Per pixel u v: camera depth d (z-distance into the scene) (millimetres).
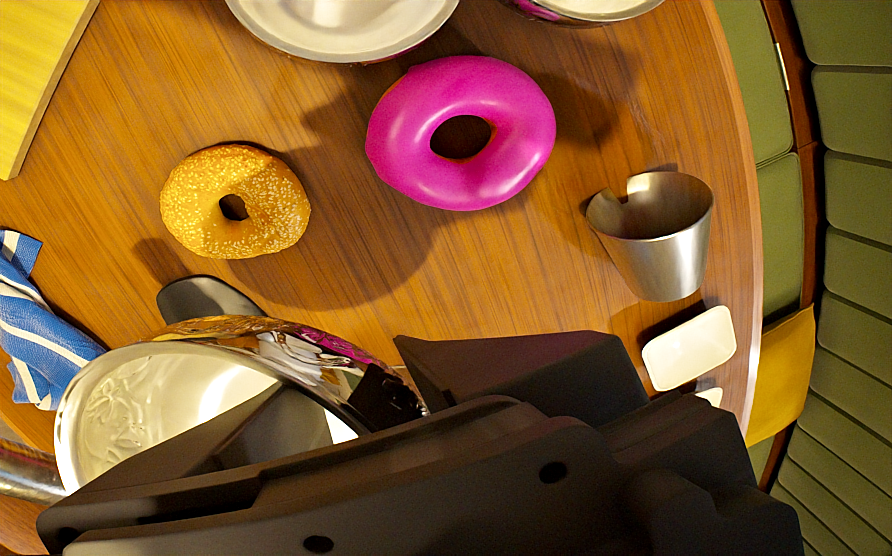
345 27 271
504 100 238
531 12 219
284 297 323
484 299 308
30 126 297
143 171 310
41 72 282
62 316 352
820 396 527
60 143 311
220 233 292
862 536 326
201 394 166
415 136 248
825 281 506
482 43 266
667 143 266
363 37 268
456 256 302
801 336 492
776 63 483
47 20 273
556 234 291
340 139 290
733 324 294
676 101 259
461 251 301
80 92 300
